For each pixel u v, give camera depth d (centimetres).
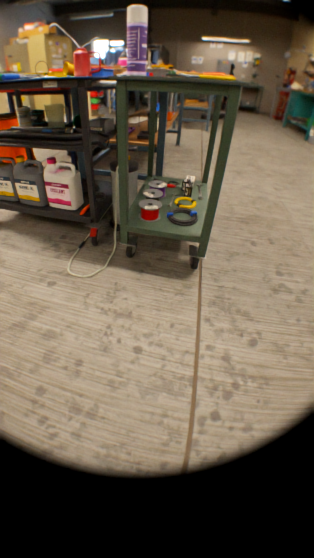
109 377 71.6
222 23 664.5
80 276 108.8
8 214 156.8
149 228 104.2
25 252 123.5
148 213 107.3
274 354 77.5
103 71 100.9
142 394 67.3
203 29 687.7
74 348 79.7
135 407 64.0
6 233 137.8
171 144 327.4
